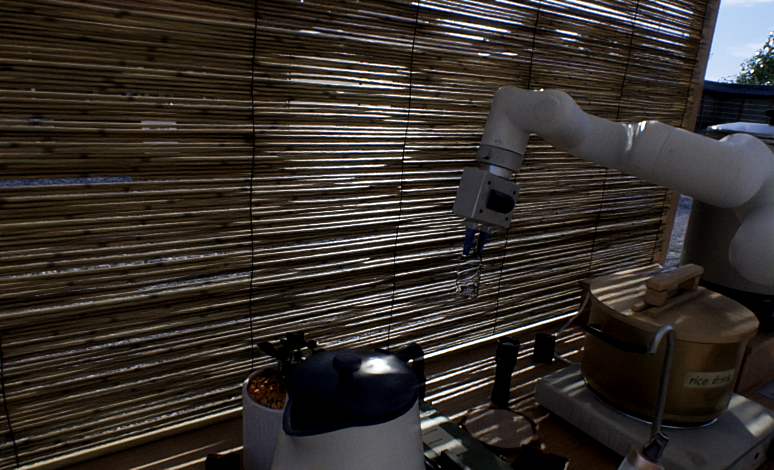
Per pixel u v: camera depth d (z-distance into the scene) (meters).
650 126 0.752
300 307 0.822
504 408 0.879
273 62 0.696
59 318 0.630
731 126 1.025
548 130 0.814
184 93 0.642
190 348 0.737
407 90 0.827
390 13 0.774
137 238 0.656
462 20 0.851
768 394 1.001
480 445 0.643
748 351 0.953
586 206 1.191
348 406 0.418
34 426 0.643
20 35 0.536
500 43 0.911
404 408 0.431
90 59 0.576
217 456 0.642
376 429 0.415
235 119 0.689
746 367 0.979
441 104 0.874
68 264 0.619
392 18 0.777
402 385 0.448
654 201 1.358
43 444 0.656
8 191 0.568
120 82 0.600
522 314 1.158
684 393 0.742
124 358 0.686
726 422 0.792
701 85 1.365
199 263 0.712
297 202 0.772
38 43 0.545
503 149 0.862
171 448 0.729
